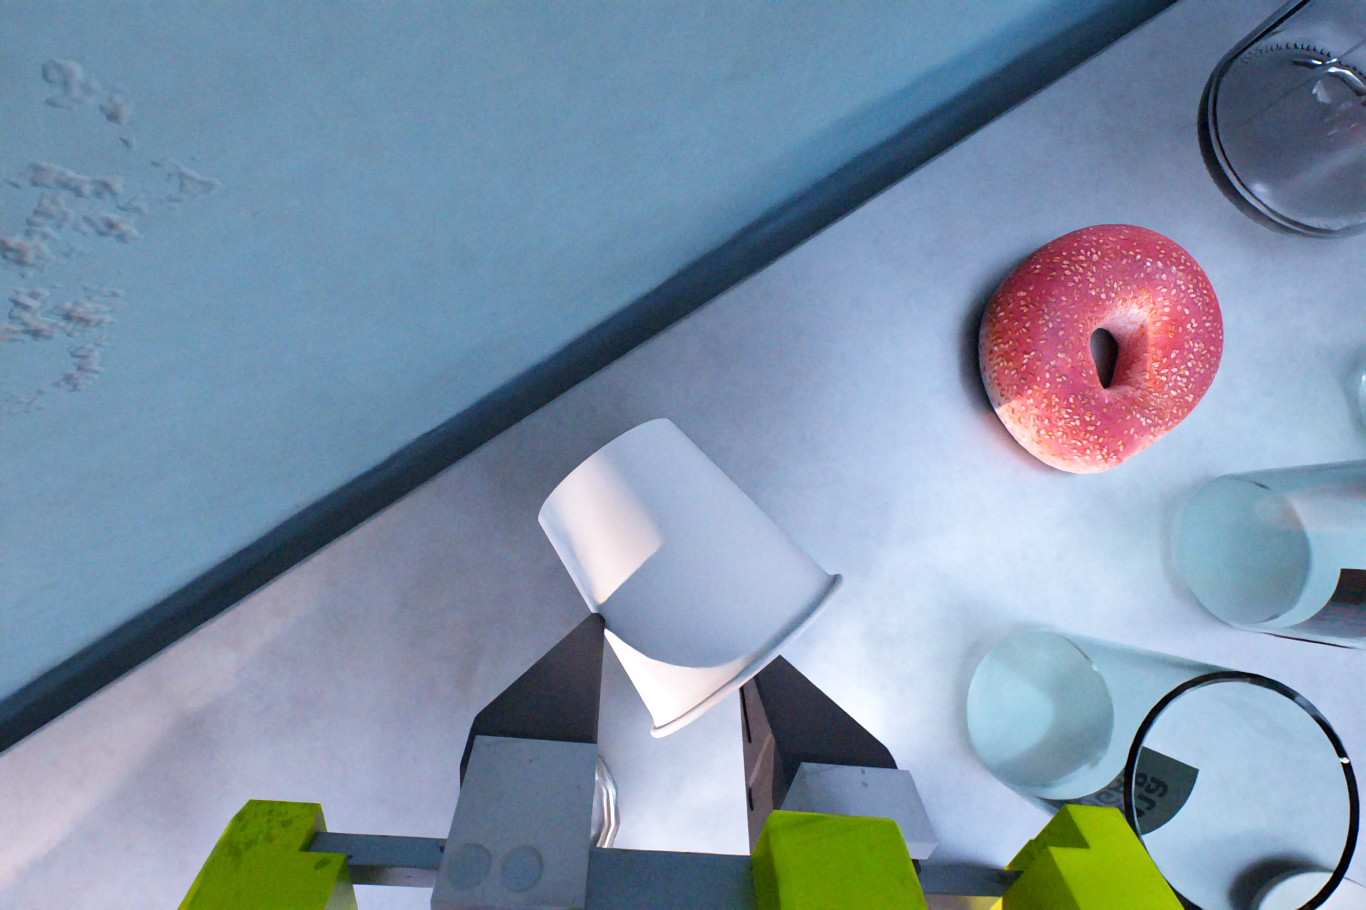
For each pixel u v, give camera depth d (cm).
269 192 10.0
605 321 25.2
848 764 13.0
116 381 11.7
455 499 22.3
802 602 16.2
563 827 10.0
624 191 16.8
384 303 14.7
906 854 9.6
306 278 12.3
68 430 12.1
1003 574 23.2
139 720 20.9
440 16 9.1
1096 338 24.5
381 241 12.7
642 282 23.8
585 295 21.6
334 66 8.8
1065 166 25.2
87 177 8.1
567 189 15.1
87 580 18.1
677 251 23.1
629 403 23.1
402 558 22.0
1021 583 23.2
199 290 10.9
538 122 12.3
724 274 29.5
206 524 19.6
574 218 16.5
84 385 11.3
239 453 16.8
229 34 7.6
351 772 21.1
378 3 8.4
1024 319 21.9
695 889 9.8
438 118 10.7
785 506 23.0
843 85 19.1
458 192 12.8
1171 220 25.2
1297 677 23.4
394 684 21.5
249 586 28.0
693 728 21.9
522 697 13.5
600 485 17.1
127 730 20.9
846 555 22.9
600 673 14.9
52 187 7.9
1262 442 24.4
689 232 22.2
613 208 17.3
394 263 13.6
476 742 11.0
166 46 7.3
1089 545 23.5
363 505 27.6
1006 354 22.2
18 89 6.8
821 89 18.5
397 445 23.5
